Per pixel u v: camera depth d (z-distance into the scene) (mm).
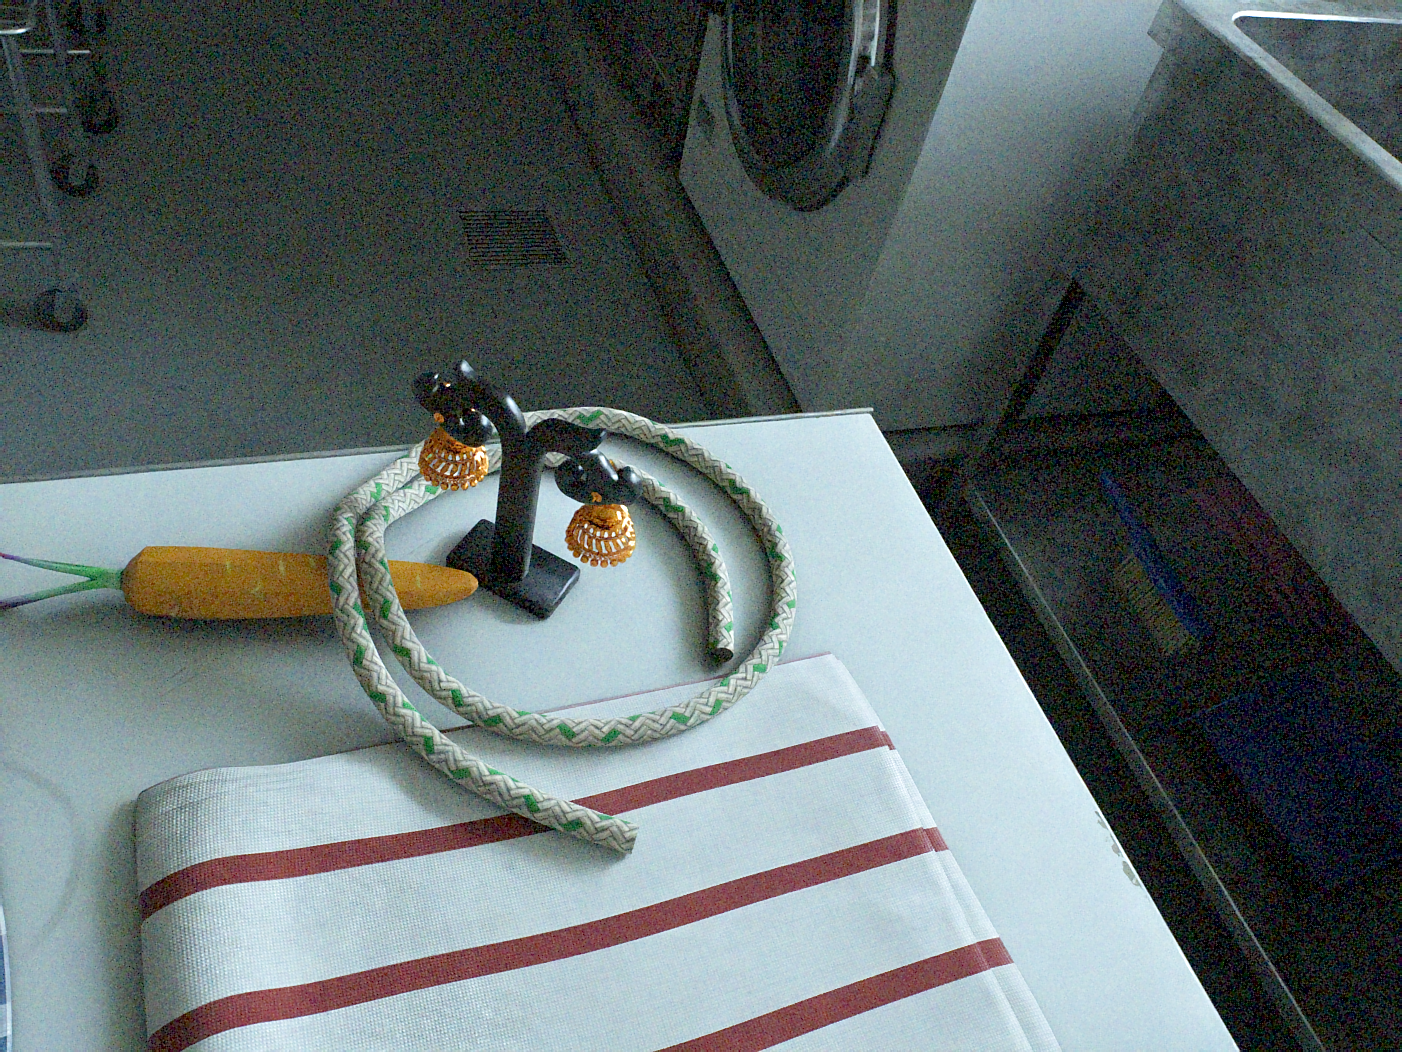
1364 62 1349
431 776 455
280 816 425
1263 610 1653
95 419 1741
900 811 482
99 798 430
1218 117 1200
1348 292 1081
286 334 1946
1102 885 487
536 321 2095
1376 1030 1245
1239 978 1480
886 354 1699
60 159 2031
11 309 1862
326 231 2154
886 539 600
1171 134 1262
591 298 2171
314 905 412
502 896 428
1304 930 1312
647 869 446
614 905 434
